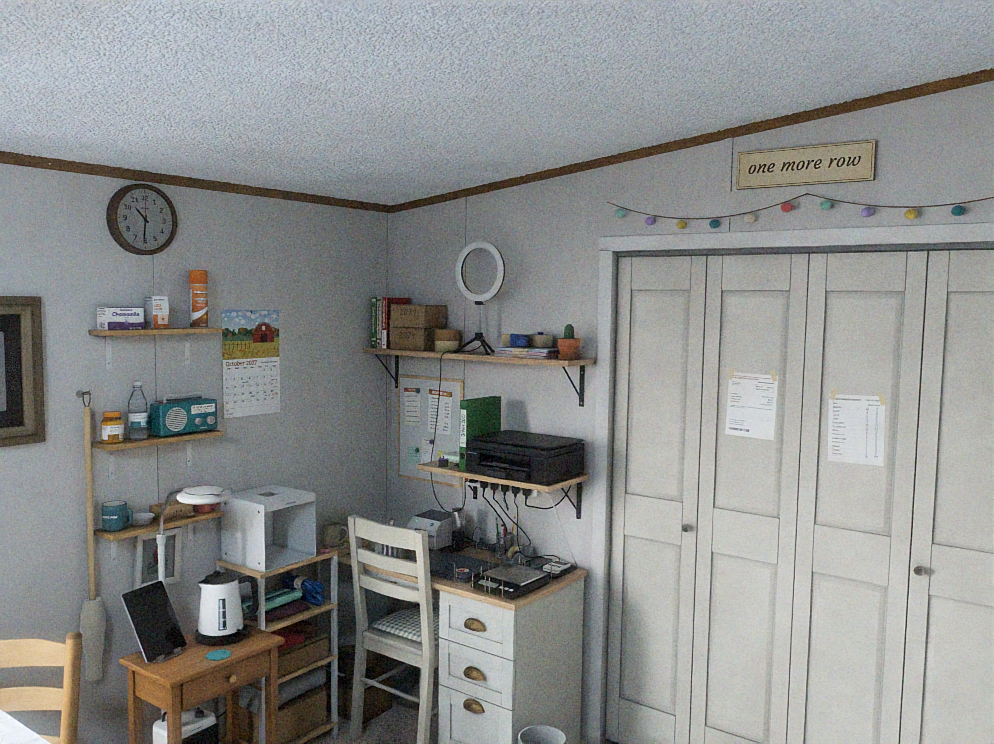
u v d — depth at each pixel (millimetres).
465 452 3478
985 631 2699
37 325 2738
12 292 2711
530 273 3606
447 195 3839
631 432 3411
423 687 3349
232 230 3355
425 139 2889
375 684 3513
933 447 2754
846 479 2924
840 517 2943
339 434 3884
